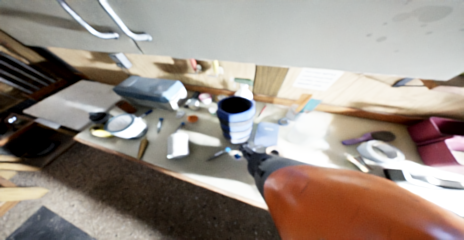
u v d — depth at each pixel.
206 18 0.210
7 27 0.409
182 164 0.578
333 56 0.204
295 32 0.190
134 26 0.264
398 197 0.089
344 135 0.613
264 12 0.180
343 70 0.219
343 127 0.642
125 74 1.030
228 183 0.513
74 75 1.668
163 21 0.236
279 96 0.731
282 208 0.129
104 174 1.353
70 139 1.650
